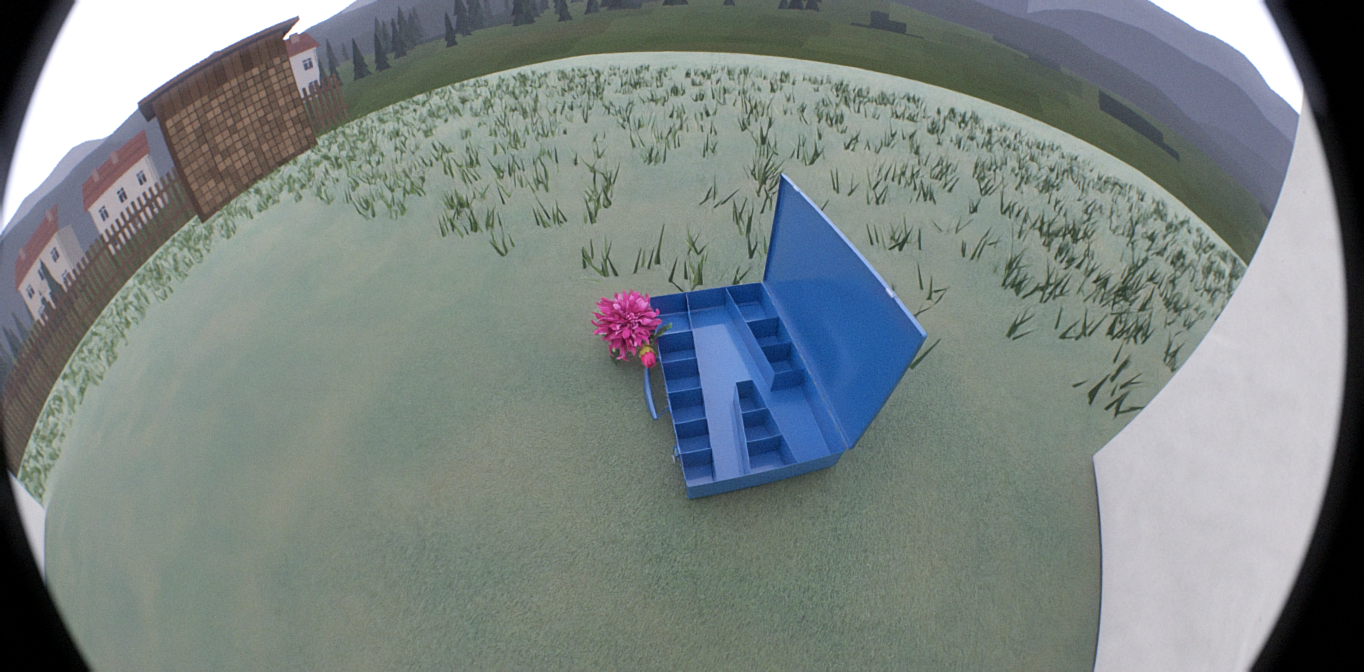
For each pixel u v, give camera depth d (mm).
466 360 840
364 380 802
